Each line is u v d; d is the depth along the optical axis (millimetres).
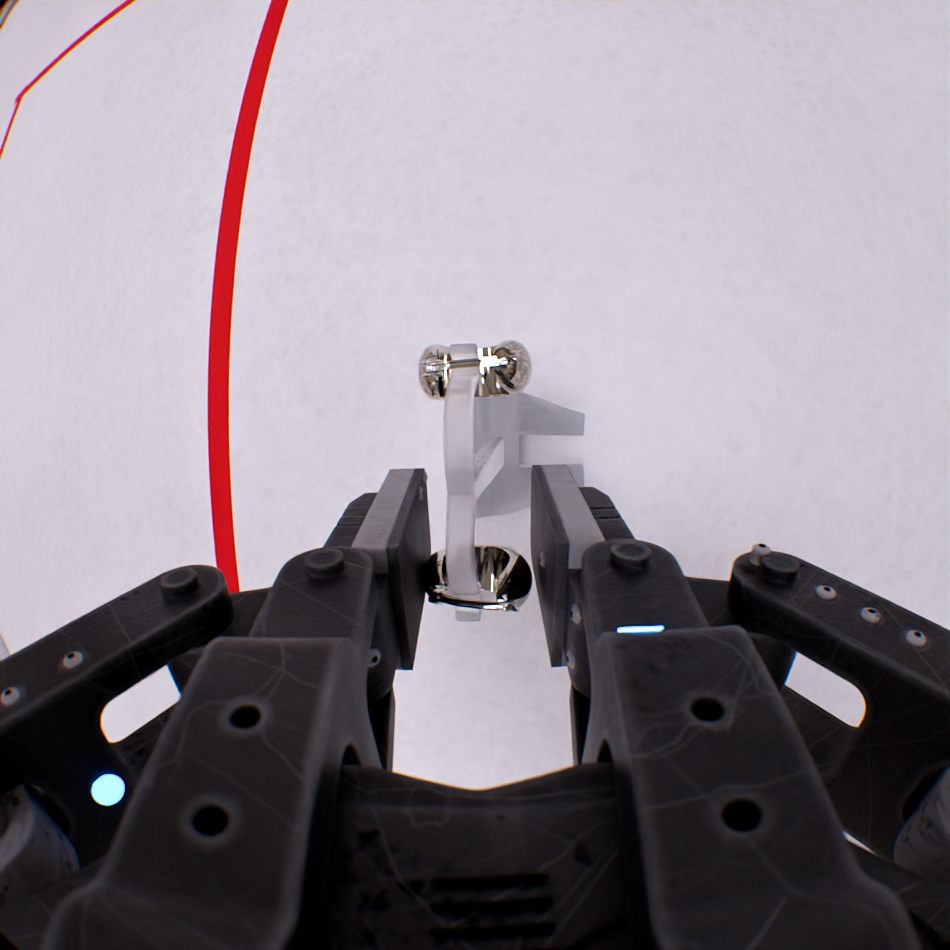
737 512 143
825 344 130
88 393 204
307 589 54
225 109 168
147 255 185
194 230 177
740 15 115
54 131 204
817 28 107
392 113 152
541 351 152
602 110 136
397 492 85
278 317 171
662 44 126
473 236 152
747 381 138
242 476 183
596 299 146
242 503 185
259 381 176
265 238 169
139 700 225
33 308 216
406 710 179
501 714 170
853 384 129
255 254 171
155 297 186
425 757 180
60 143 202
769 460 139
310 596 53
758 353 136
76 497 216
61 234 203
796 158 122
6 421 235
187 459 190
